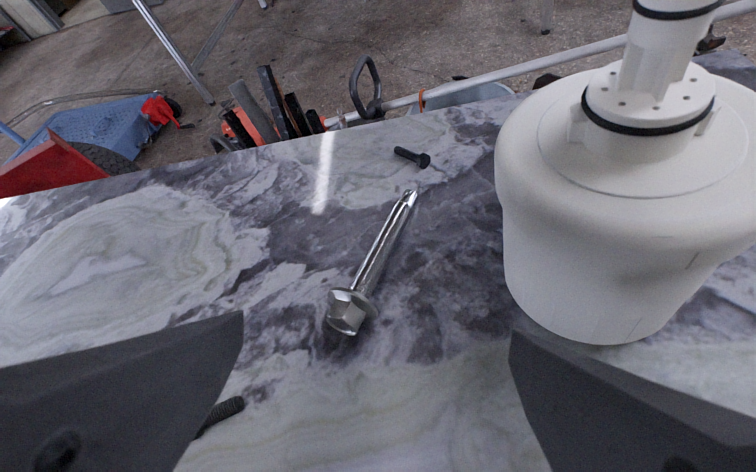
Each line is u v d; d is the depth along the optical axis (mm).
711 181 92
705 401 58
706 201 90
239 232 255
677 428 51
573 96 123
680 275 105
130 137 1901
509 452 142
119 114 2031
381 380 171
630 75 94
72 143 1386
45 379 51
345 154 275
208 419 173
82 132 2020
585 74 129
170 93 2454
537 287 139
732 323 148
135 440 63
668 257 92
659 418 54
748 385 135
